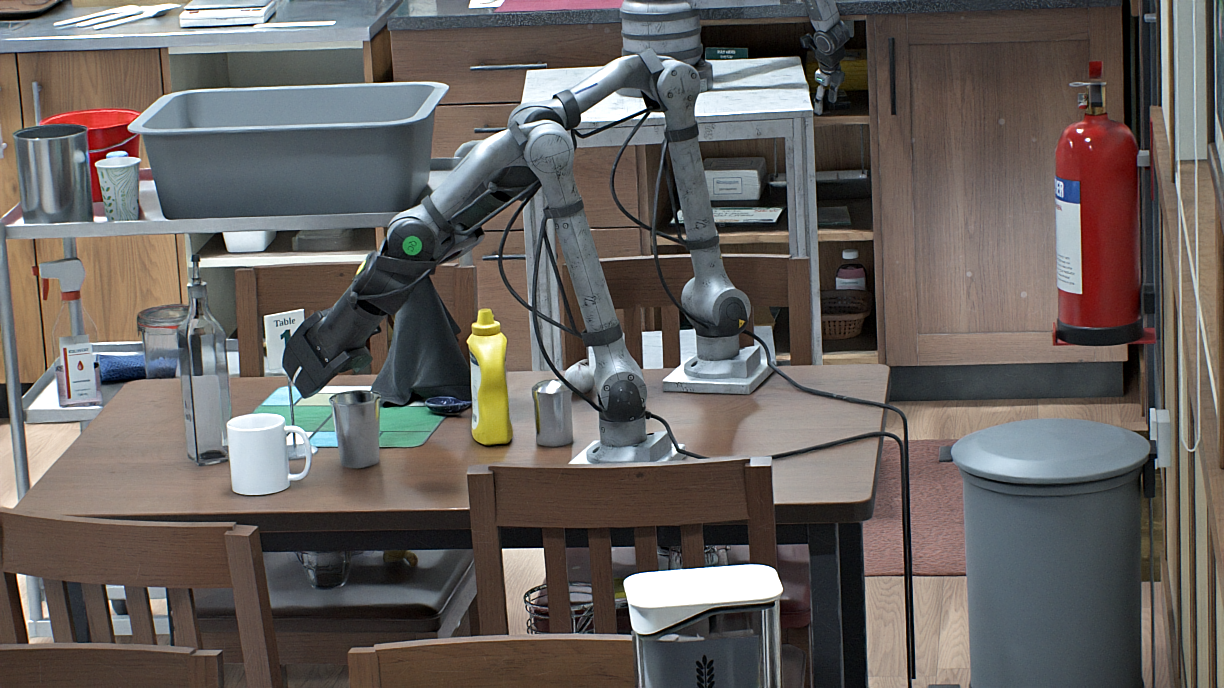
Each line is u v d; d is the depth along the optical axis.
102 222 6.137
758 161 8.282
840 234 7.844
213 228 6.122
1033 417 7.788
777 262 5.617
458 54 7.804
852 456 4.977
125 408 5.423
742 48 7.859
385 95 6.435
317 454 5.127
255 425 5.000
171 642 5.608
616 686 3.930
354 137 6.112
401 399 5.357
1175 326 5.746
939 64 7.699
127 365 6.535
